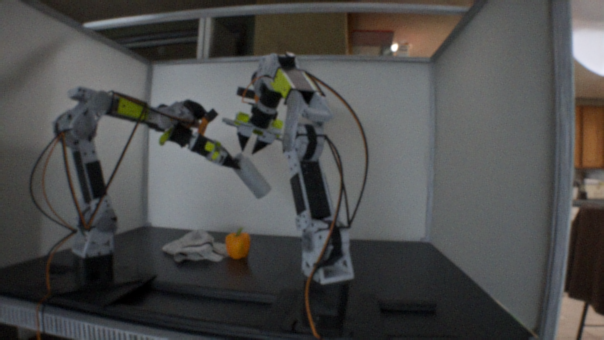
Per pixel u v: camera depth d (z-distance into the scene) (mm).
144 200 1603
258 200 1549
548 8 563
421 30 2080
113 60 1315
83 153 690
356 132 1491
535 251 611
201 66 1570
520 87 689
